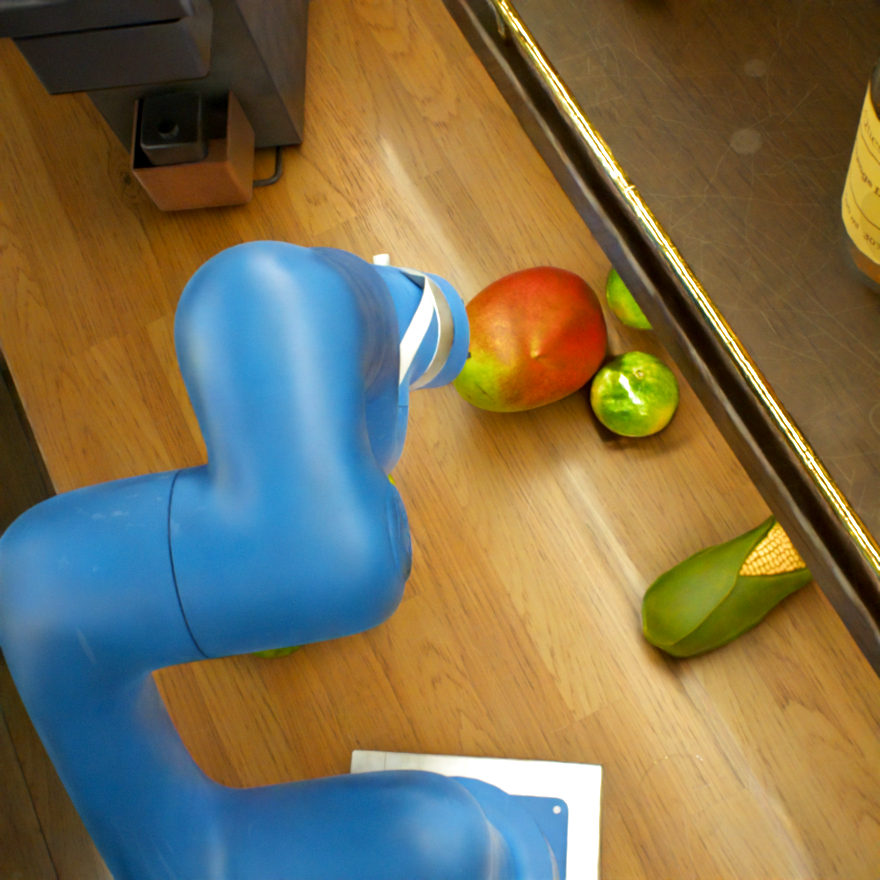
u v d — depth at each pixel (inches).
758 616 36.00
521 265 42.82
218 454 20.52
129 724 22.82
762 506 38.49
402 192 44.60
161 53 35.94
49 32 35.11
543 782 35.69
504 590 38.65
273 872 24.90
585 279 42.27
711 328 22.29
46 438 42.91
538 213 43.49
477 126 45.20
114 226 45.81
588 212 25.59
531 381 37.25
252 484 20.22
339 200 44.85
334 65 47.14
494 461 40.28
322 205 44.87
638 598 37.96
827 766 35.42
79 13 34.43
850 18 25.77
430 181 44.61
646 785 35.92
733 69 25.71
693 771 35.88
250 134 44.06
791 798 35.24
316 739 37.75
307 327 20.28
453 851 24.87
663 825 35.45
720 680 36.72
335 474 20.29
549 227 43.22
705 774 35.80
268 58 41.40
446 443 40.75
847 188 22.10
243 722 38.26
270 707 38.31
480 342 37.04
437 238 43.69
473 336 37.27
